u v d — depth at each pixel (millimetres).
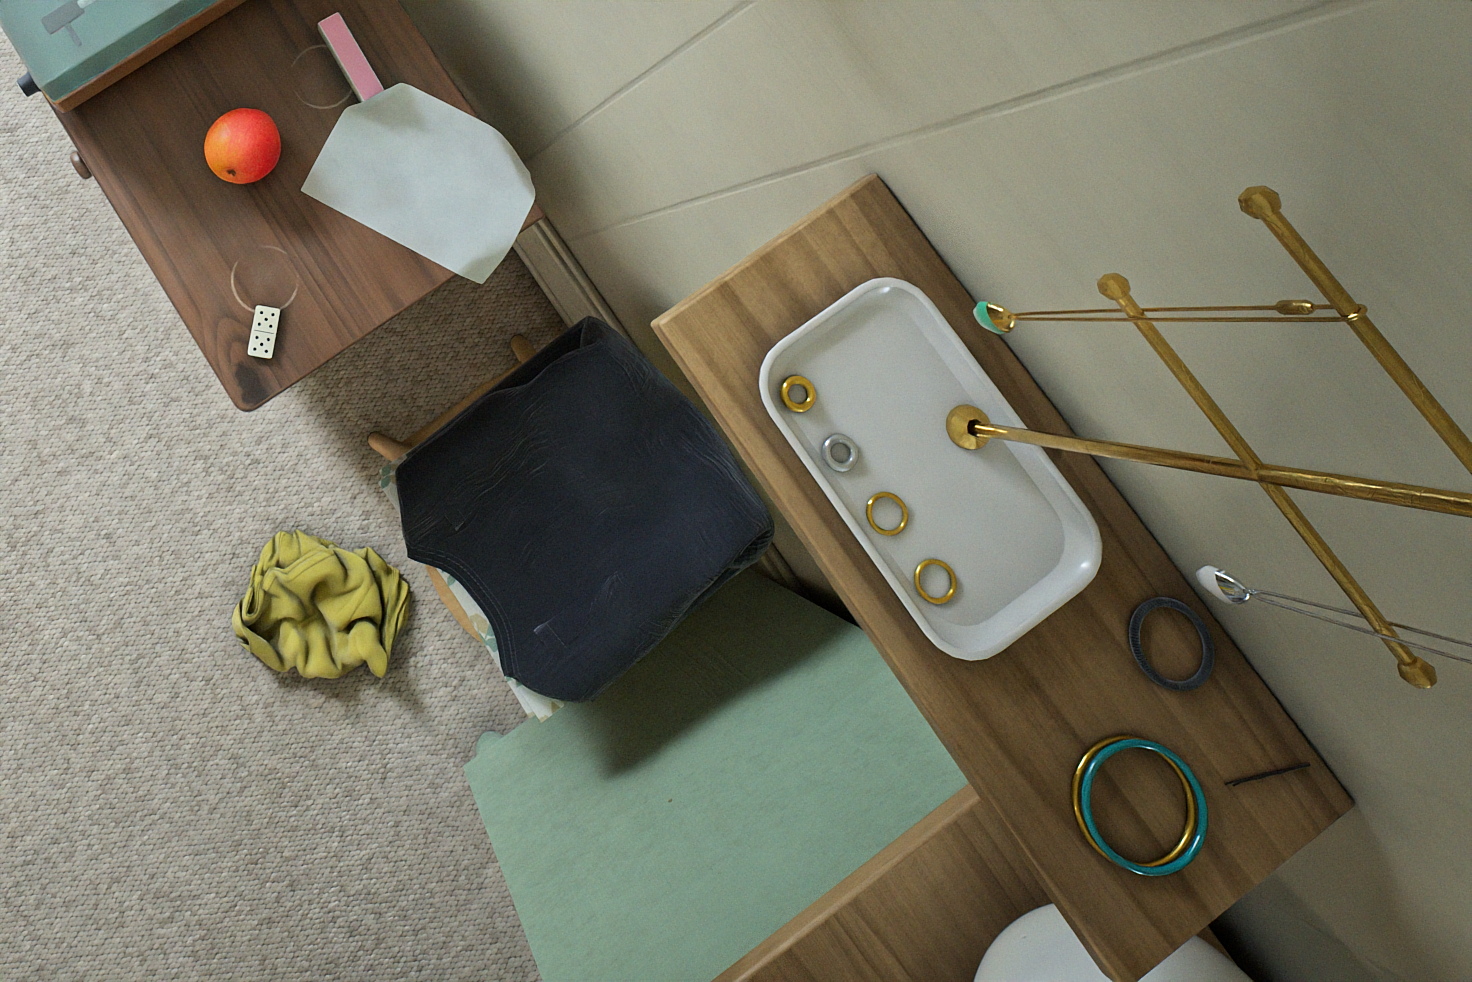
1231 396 564
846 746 1085
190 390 1760
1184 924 649
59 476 1736
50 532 1719
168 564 1708
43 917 1613
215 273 1185
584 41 1077
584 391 1255
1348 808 660
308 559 1653
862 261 728
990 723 671
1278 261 491
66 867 1626
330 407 1752
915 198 719
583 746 1394
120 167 1209
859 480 694
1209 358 563
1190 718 670
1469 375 439
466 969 1593
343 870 1621
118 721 1664
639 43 965
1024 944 807
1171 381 598
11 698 1673
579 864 1173
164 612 1694
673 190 1090
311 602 1668
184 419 1751
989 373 712
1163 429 627
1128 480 685
